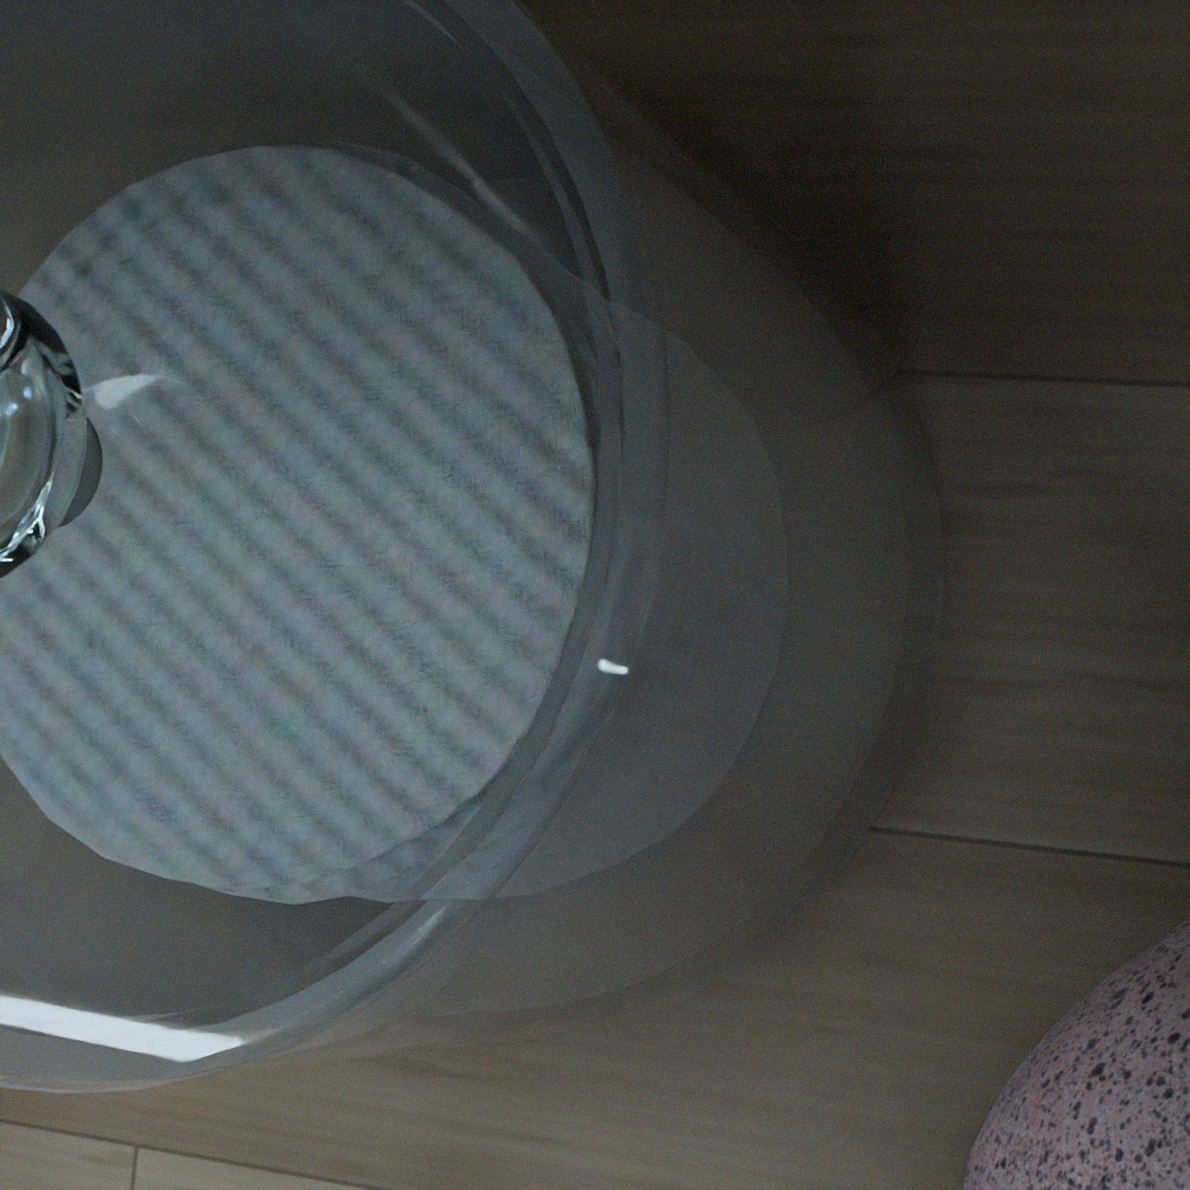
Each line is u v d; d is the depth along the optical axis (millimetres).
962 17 252
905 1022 260
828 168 258
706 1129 268
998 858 255
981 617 254
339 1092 284
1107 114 247
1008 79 250
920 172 254
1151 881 249
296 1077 286
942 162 253
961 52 252
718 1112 268
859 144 256
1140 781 249
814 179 258
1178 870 248
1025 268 251
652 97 264
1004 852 255
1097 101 247
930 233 254
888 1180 261
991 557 254
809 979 263
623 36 265
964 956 257
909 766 258
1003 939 255
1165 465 247
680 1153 270
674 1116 270
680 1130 269
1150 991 210
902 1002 260
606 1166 273
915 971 259
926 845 258
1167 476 247
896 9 254
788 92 259
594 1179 273
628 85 265
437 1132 280
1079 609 251
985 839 255
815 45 257
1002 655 254
